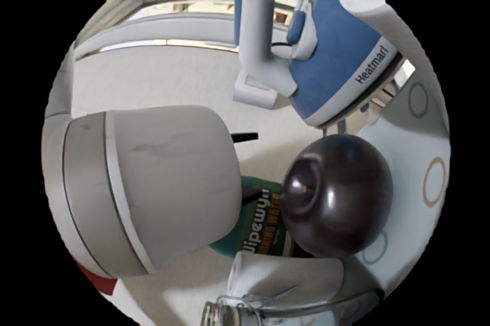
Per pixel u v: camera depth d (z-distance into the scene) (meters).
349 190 0.062
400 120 0.080
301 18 0.118
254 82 0.347
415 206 0.052
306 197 0.085
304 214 0.073
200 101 0.361
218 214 0.076
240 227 0.143
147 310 0.167
